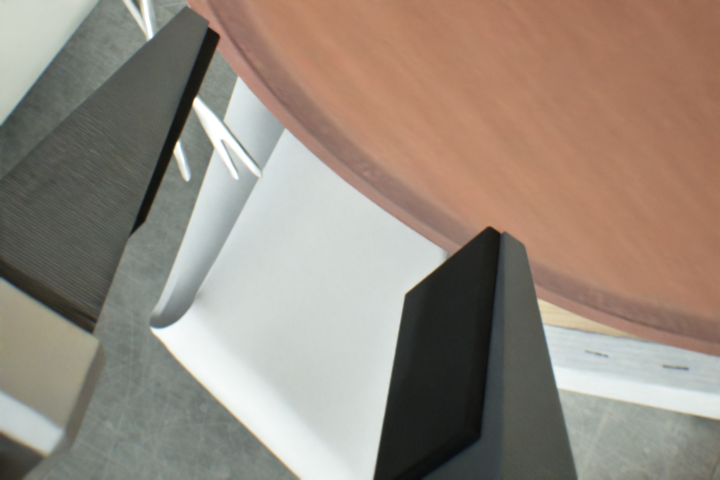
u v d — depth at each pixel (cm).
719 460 80.0
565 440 14.6
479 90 31.2
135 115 13.5
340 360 53.3
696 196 30.5
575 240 34.1
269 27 33.1
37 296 11.1
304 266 52.9
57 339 10.4
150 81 14.1
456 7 29.3
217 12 33.6
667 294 34.1
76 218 12.0
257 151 55.8
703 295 33.4
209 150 73.7
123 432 66.2
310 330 52.5
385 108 33.5
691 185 30.3
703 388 49.6
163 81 14.2
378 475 15.1
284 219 52.4
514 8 28.4
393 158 35.1
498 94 30.9
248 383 49.4
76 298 11.3
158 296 69.5
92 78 73.2
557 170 32.2
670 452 75.2
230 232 52.8
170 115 13.9
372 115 34.0
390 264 56.9
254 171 40.2
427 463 14.5
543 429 14.5
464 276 16.4
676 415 76.3
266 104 35.9
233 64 35.1
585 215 33.1
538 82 30.0
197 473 66.5
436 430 14.7
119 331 68.1
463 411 14.4
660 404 51.4
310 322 52.6
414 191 35.8
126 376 67.3
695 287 33.3
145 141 13.4
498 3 28.5
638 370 51.2
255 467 67.6
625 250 33.4
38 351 10.2
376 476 15.1
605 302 35.7
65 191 12.1
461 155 33.5
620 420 75.0
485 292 15.8
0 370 9.9
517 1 28.2
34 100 71.6
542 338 15.7
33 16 55.8
